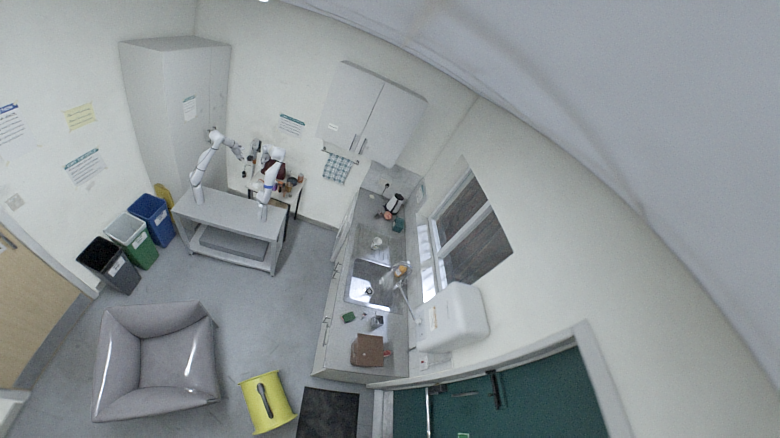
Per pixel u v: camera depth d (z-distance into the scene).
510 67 0.277
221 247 1.856
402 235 2.265
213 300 1.672
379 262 1.868
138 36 0.786
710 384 0.155
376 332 1.404
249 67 1.564
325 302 2.269
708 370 0.171
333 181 2.480
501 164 1.213
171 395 0.697
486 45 0.248
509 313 0.819
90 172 0.832
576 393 0.529
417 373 1.205
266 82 1.680
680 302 0.281
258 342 1.648
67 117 0.556
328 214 2.845
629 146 0.172
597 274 0.532
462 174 1.871
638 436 0.230
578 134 0.337
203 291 1.669
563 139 0.546
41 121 0.412
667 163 0.118
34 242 0.482
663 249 0.358
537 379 0.700
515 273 0.874
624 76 0.087
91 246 0.923
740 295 0.098
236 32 1.328
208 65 1.253
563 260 0.673
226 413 1.117
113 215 1.135
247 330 1.669
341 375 1.342
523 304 0.772
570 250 0.658
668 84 0.059
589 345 0.459
